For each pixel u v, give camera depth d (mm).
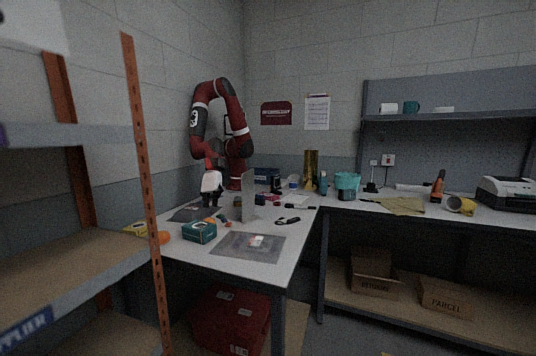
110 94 881
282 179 1993
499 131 1418
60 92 723
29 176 679
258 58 1888
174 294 1313
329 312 1607
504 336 1241
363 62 1614
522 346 1183
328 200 1386
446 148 1532
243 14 1855
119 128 573
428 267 1747
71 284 520
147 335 795
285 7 1727
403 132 1603
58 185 746
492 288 1607
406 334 1441
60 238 745
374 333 1444
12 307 458
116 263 598
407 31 1487
